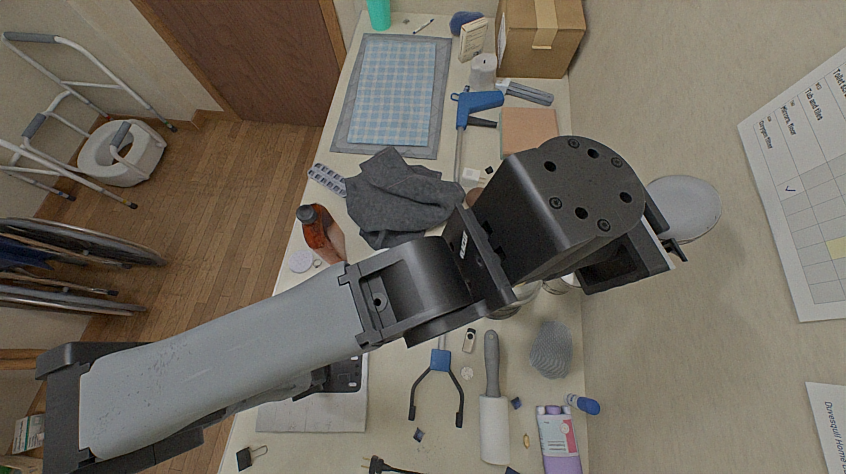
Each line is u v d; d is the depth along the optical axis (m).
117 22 1.440
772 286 0.286
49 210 1.780
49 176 1.770
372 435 0.575
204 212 1.780
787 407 0.262
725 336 0.325
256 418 0.592
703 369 0.347
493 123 0.807
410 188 0.713
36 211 1.728
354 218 0.707
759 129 0.313
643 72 0.528
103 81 1.699
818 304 0.248
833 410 0.231
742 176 0.328
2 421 1.218
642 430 0.429
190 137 1.987
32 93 1.655
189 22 1.387
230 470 0.562
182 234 1.733
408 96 0.862
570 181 0.150
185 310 1.573
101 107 1.934
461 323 0.182
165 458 0.213
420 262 0.187
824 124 0.259
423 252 0.190
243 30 1.387
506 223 0.169
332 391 0.580
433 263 0.189
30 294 1.076
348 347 0.177
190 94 1.848
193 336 0.187
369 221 0.689
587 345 0.605
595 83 0.708
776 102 0.300
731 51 0.359
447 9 0.985
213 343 0.184
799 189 0.272
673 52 0.458
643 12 0.549
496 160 0.787
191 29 1.420
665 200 0.279
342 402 0.581
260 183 1.839
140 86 1.694
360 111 0.848
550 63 0.833
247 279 1.622
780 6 0.308
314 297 0.187
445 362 0.596
